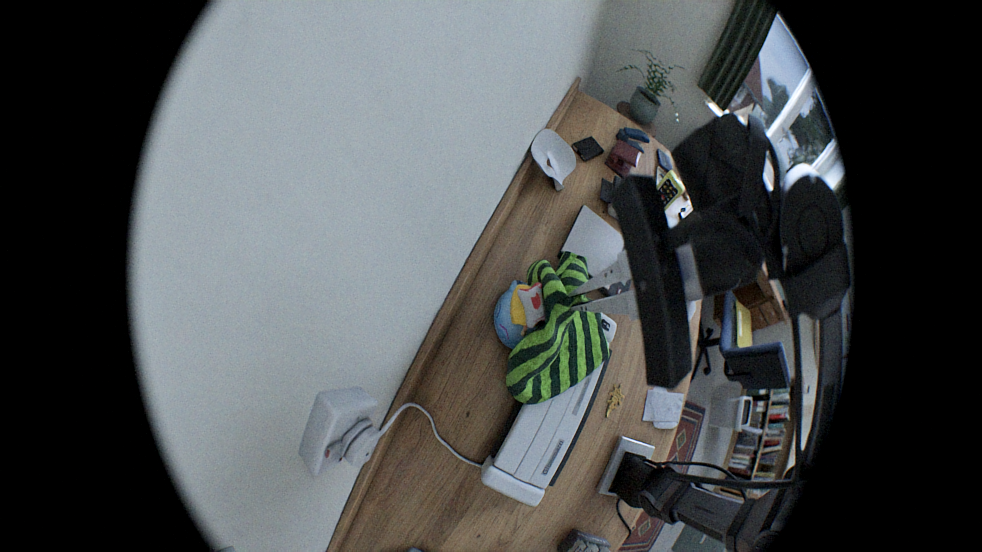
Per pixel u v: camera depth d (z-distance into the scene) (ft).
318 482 0.494
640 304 0.380
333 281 0.412
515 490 0.918
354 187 0.372
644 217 0.341
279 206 0.219
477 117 0.695
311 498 0.440
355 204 0.395
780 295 1.495
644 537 2.124
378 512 0.956
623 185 0.378
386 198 0.484
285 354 0.307
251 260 0.190
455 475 1.114
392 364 0.919
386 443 1.070
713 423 2.736
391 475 1.081
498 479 0.941
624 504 0.965
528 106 1.125
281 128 0.167
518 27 0.562
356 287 0.504
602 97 4.018
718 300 3.794
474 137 0.752
